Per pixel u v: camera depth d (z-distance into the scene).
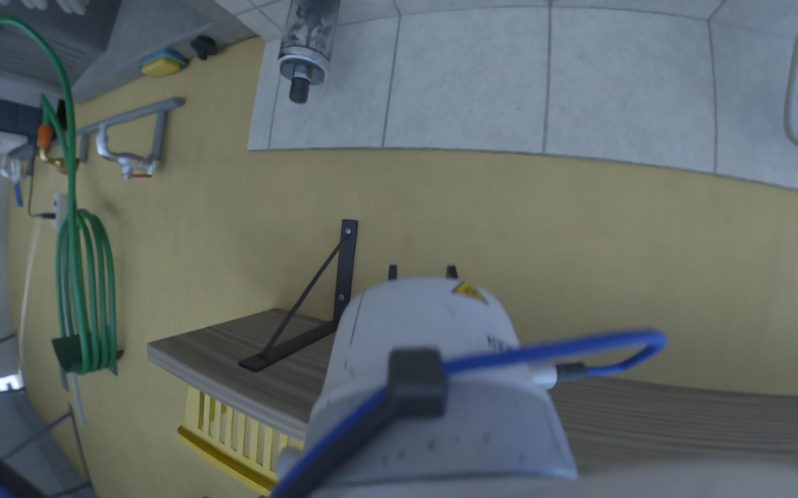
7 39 0.367
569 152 0.295
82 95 0.619
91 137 0.664
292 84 0.319
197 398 0.248
